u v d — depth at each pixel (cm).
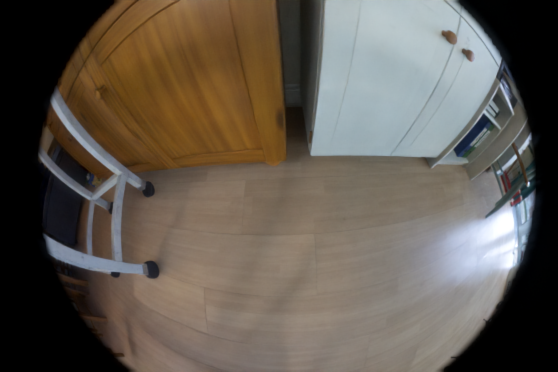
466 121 23.7
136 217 46.4
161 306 29.4
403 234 40.2
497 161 30.2
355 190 48.9
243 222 45.7
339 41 16.9
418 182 48.6
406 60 16.6
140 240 41.6
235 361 21.5
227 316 31.2
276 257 40.5
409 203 45.0
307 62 33.8
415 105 26.0
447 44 8.2
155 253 39.7
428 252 35.3
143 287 31.9
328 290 34.9
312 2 14.9
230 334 27.8
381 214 44.3
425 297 27.0
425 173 50.4
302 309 32.6
